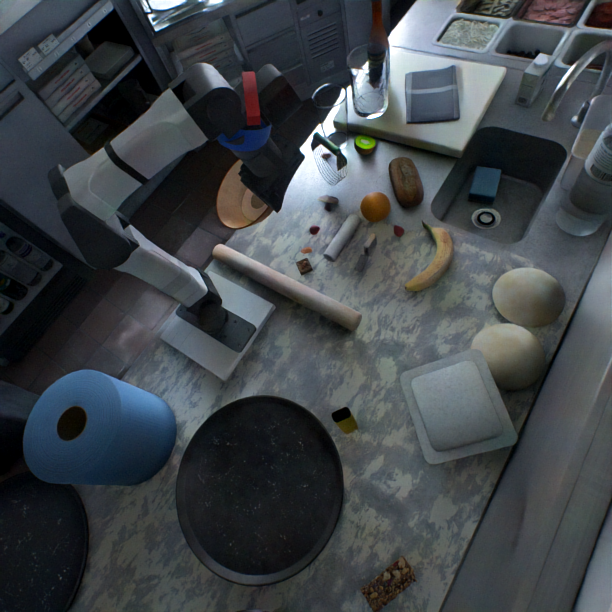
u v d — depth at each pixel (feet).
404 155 3.401
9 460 6.025
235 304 3.026
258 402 2.715
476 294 2.741
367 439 2.482
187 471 2.613
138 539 2.496
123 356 6.583
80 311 7.180
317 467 2.464
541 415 2.081
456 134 3.260
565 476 1.381
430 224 3.056
